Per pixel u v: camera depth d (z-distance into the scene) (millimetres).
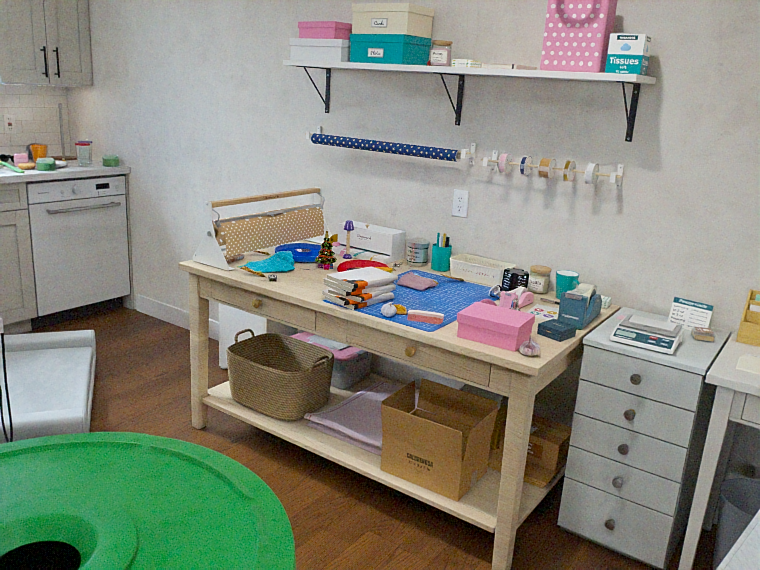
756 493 2271
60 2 3909
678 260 2412
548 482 2404
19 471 1095
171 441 1210
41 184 3709
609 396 2179
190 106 3710
